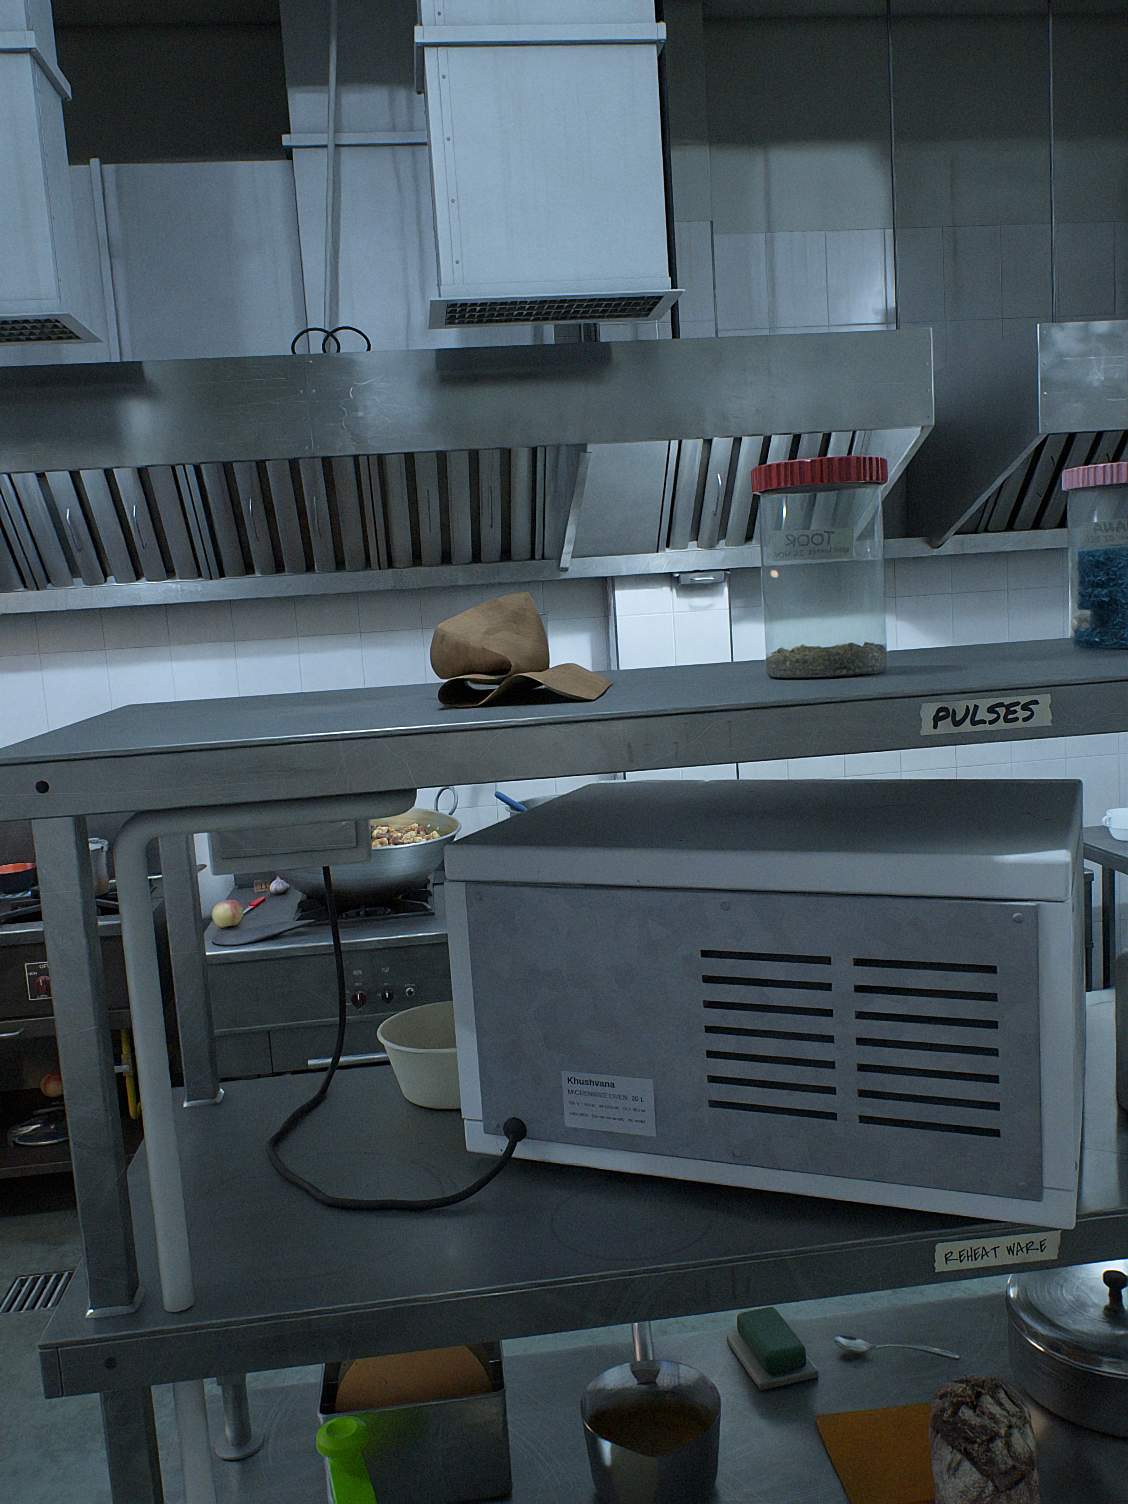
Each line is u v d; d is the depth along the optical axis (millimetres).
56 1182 3872
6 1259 3416
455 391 3144
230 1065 3380
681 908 922
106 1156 834
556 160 2609
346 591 3878
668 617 4064
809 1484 1155
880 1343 1360
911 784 1139
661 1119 952
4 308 2511
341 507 3692
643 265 2655
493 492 3721
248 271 3475
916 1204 889
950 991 870
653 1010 942
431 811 3934
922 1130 875
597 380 3182
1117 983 1055
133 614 4007
